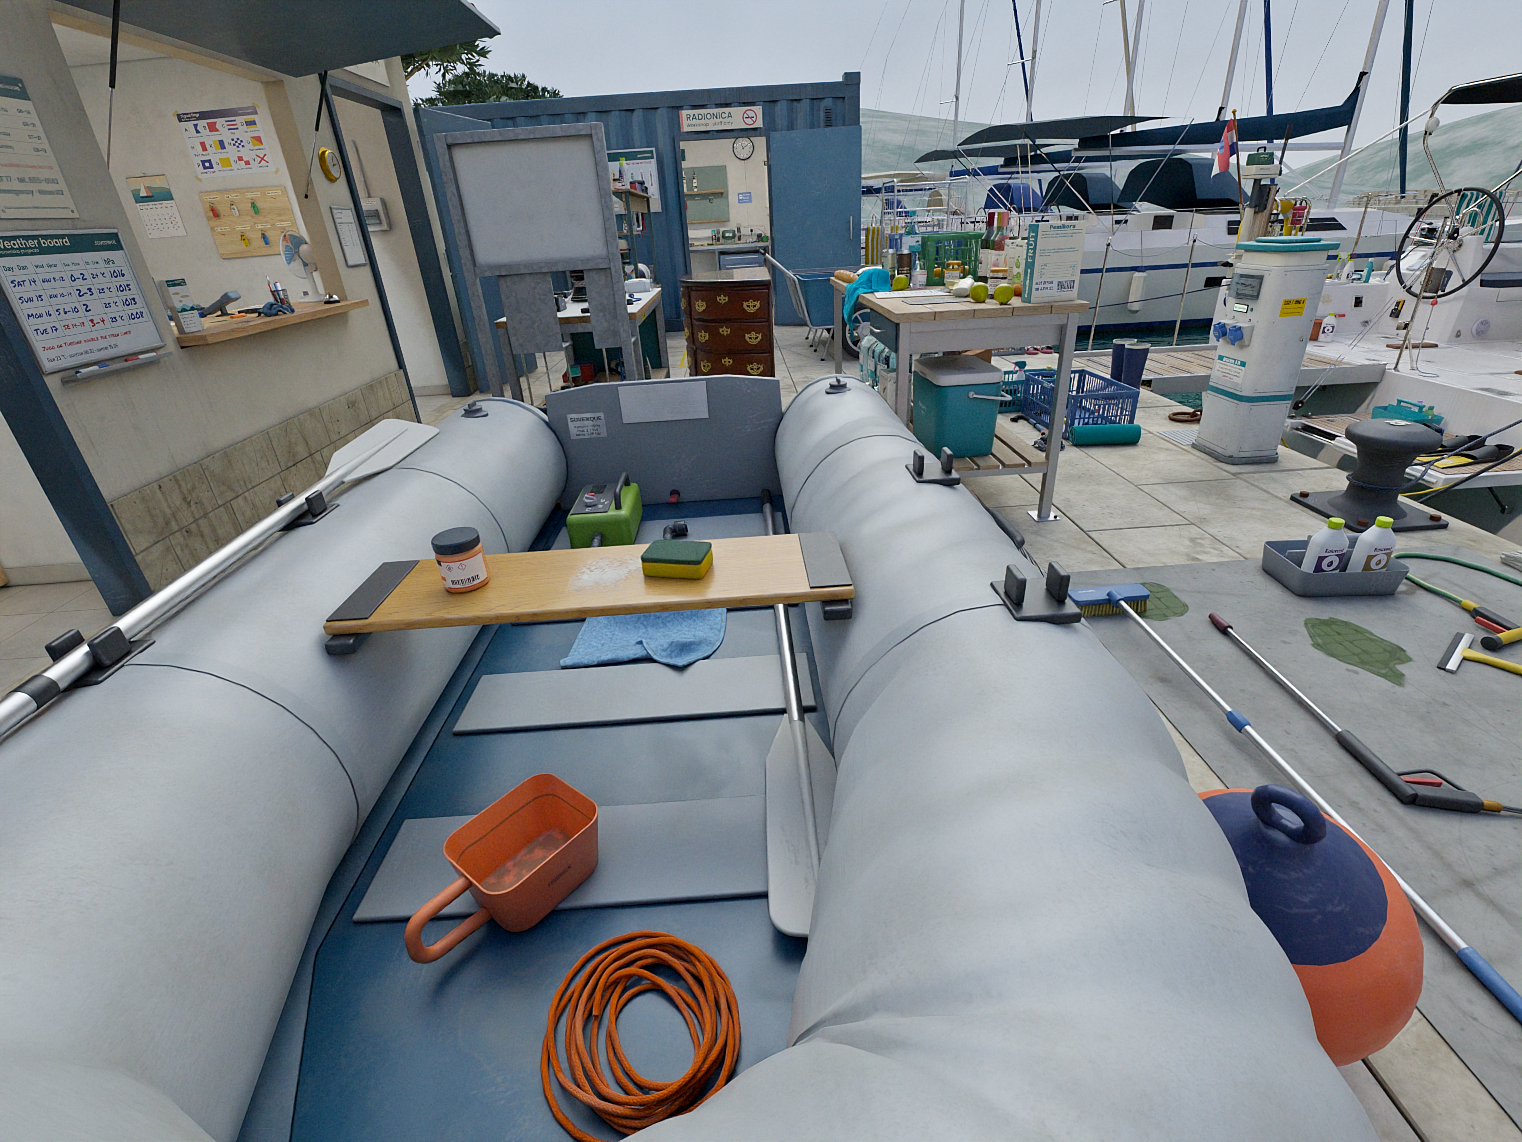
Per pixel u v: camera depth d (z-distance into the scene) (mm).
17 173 2074
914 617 834
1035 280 2387
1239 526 2622
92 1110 385
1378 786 1433
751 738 1159
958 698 683
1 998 435
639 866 925
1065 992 388
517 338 2701
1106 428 3538
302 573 1015
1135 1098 329
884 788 618
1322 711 1654
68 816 572
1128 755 601
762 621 1495
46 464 2192
